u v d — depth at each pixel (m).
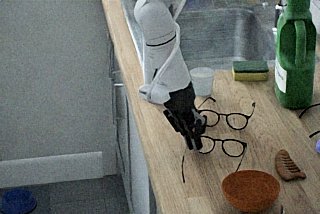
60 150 3.489
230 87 2.242
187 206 1.747
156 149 1.958
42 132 3.438
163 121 2.080
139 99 2.190
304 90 2.091
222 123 2.064
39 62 3.297
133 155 2.800
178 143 1.981
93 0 3.217
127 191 3.082
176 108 1.847
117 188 3.485
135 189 2.839
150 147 1.967
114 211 3.336
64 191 3.473
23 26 3.219
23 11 3.192
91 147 3.506
